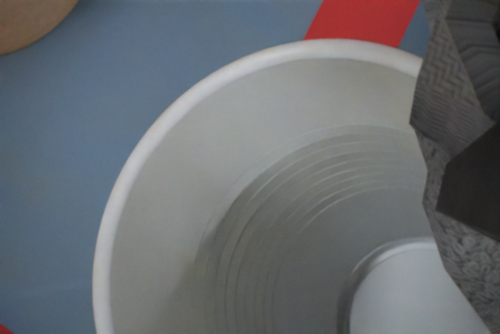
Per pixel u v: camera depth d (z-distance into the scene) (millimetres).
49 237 292
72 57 312
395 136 170
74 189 294
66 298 282
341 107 163
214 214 176
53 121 307
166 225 164
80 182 294
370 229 227
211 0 294
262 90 156
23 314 287
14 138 312
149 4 305
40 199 299
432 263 235
